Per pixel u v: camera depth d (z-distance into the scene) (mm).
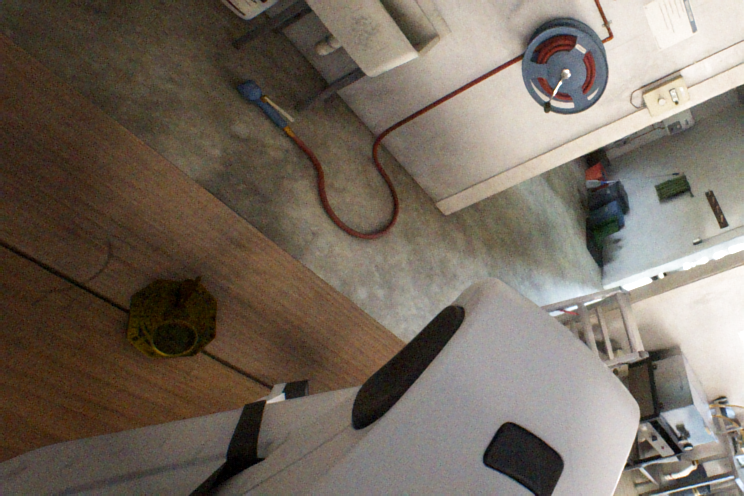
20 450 289
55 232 343
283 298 497
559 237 4081
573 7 1774
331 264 1570
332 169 1744
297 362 485
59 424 309
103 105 1101
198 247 435
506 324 98
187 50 1362
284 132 1571
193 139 1278
